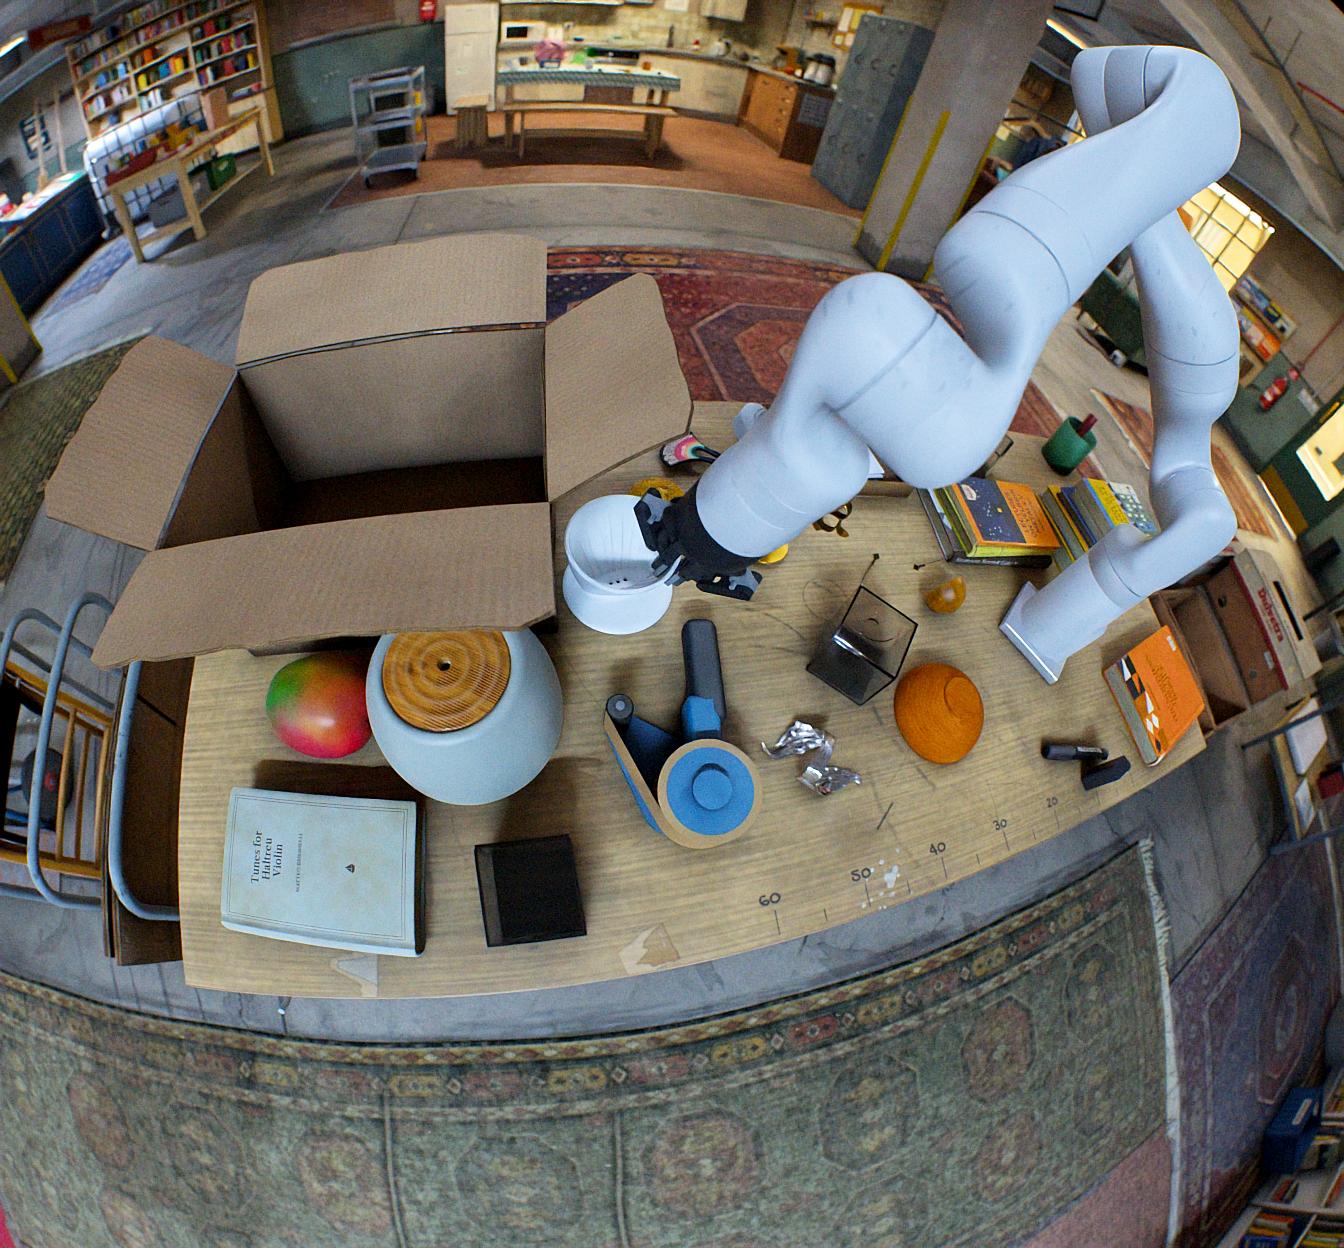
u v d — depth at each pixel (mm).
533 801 475
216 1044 764
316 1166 687
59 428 1438
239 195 2765
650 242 2448
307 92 3251
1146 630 712
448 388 518
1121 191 133
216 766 429
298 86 3123
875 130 2756
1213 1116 818
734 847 482
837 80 3351
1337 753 1813
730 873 471
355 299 431
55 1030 592
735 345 2041
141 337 1762
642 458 674
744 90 4158
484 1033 933
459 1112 835
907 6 2082
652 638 564
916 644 611
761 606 600
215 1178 578
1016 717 589
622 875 458
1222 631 1304
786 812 503
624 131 3127
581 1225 739
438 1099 840
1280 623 1043
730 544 356
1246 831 1408
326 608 276
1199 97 81
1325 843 1453
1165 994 1079
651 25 3579
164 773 624
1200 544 368
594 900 445
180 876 373
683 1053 969
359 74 3316
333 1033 861
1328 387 2158
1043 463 852
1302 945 1161
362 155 3161
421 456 597
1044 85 3699
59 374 1606
